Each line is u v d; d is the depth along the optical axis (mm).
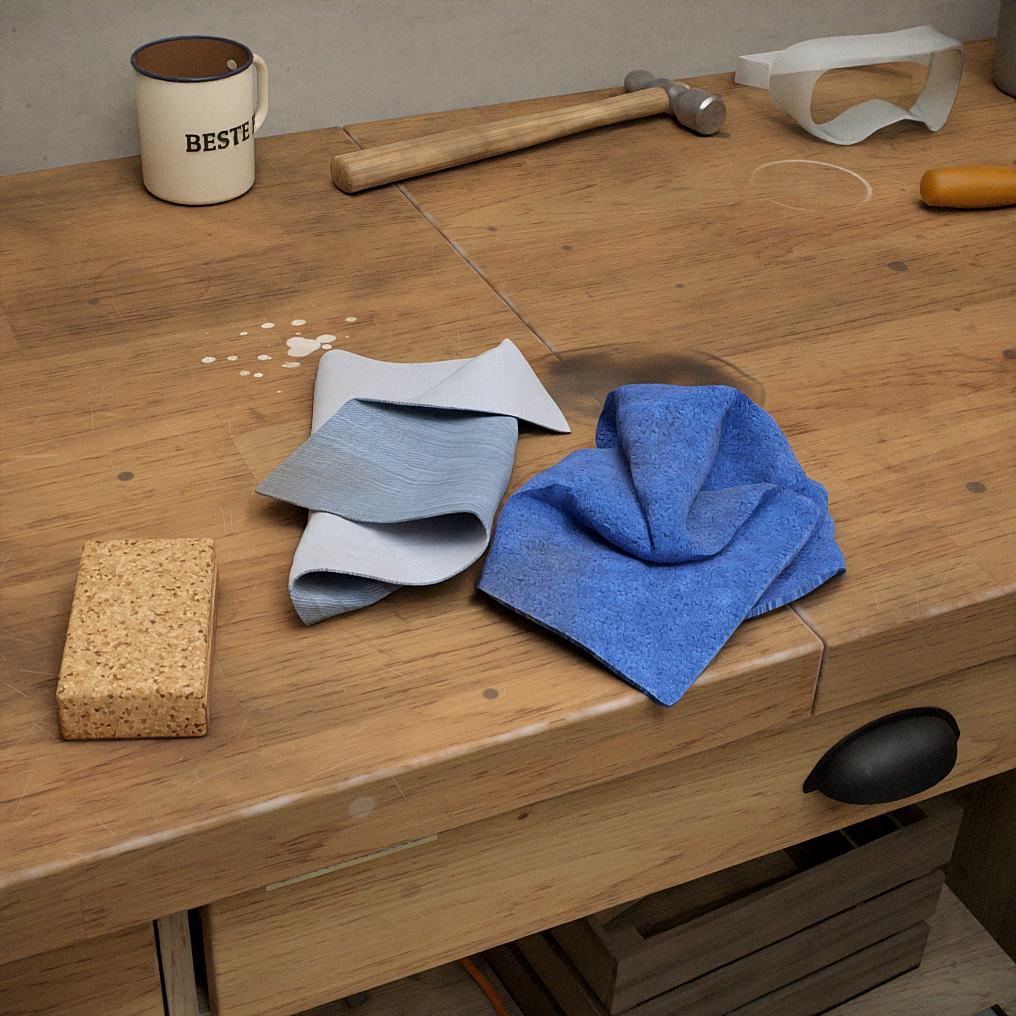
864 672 833
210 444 923
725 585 806
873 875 1377
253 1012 823
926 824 1380
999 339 1056
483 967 1493
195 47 1169
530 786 771
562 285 1089
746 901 1305
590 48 1360
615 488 824
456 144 1212
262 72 1194
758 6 1407
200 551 797
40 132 1203
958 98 1385
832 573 827
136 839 687
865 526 886
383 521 831
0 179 1185
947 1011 1473
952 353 1039
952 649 855
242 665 777
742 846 923
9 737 731
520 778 765
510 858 842
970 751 970
